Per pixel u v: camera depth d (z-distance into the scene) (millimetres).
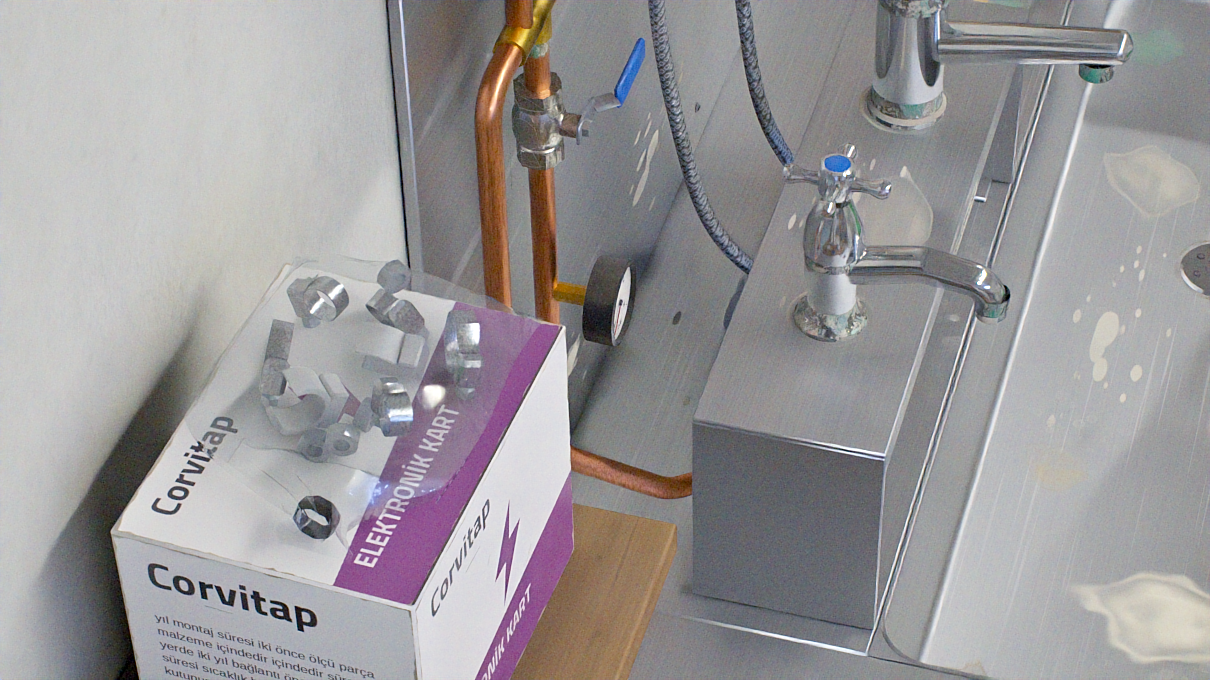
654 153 2124
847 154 1820
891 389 1836
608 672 1310
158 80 1237
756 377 1847
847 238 1819
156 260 1271
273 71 1367
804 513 1849
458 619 1212
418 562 1170
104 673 1301
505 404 1234
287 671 1208
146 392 1288
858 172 1988
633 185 2074
